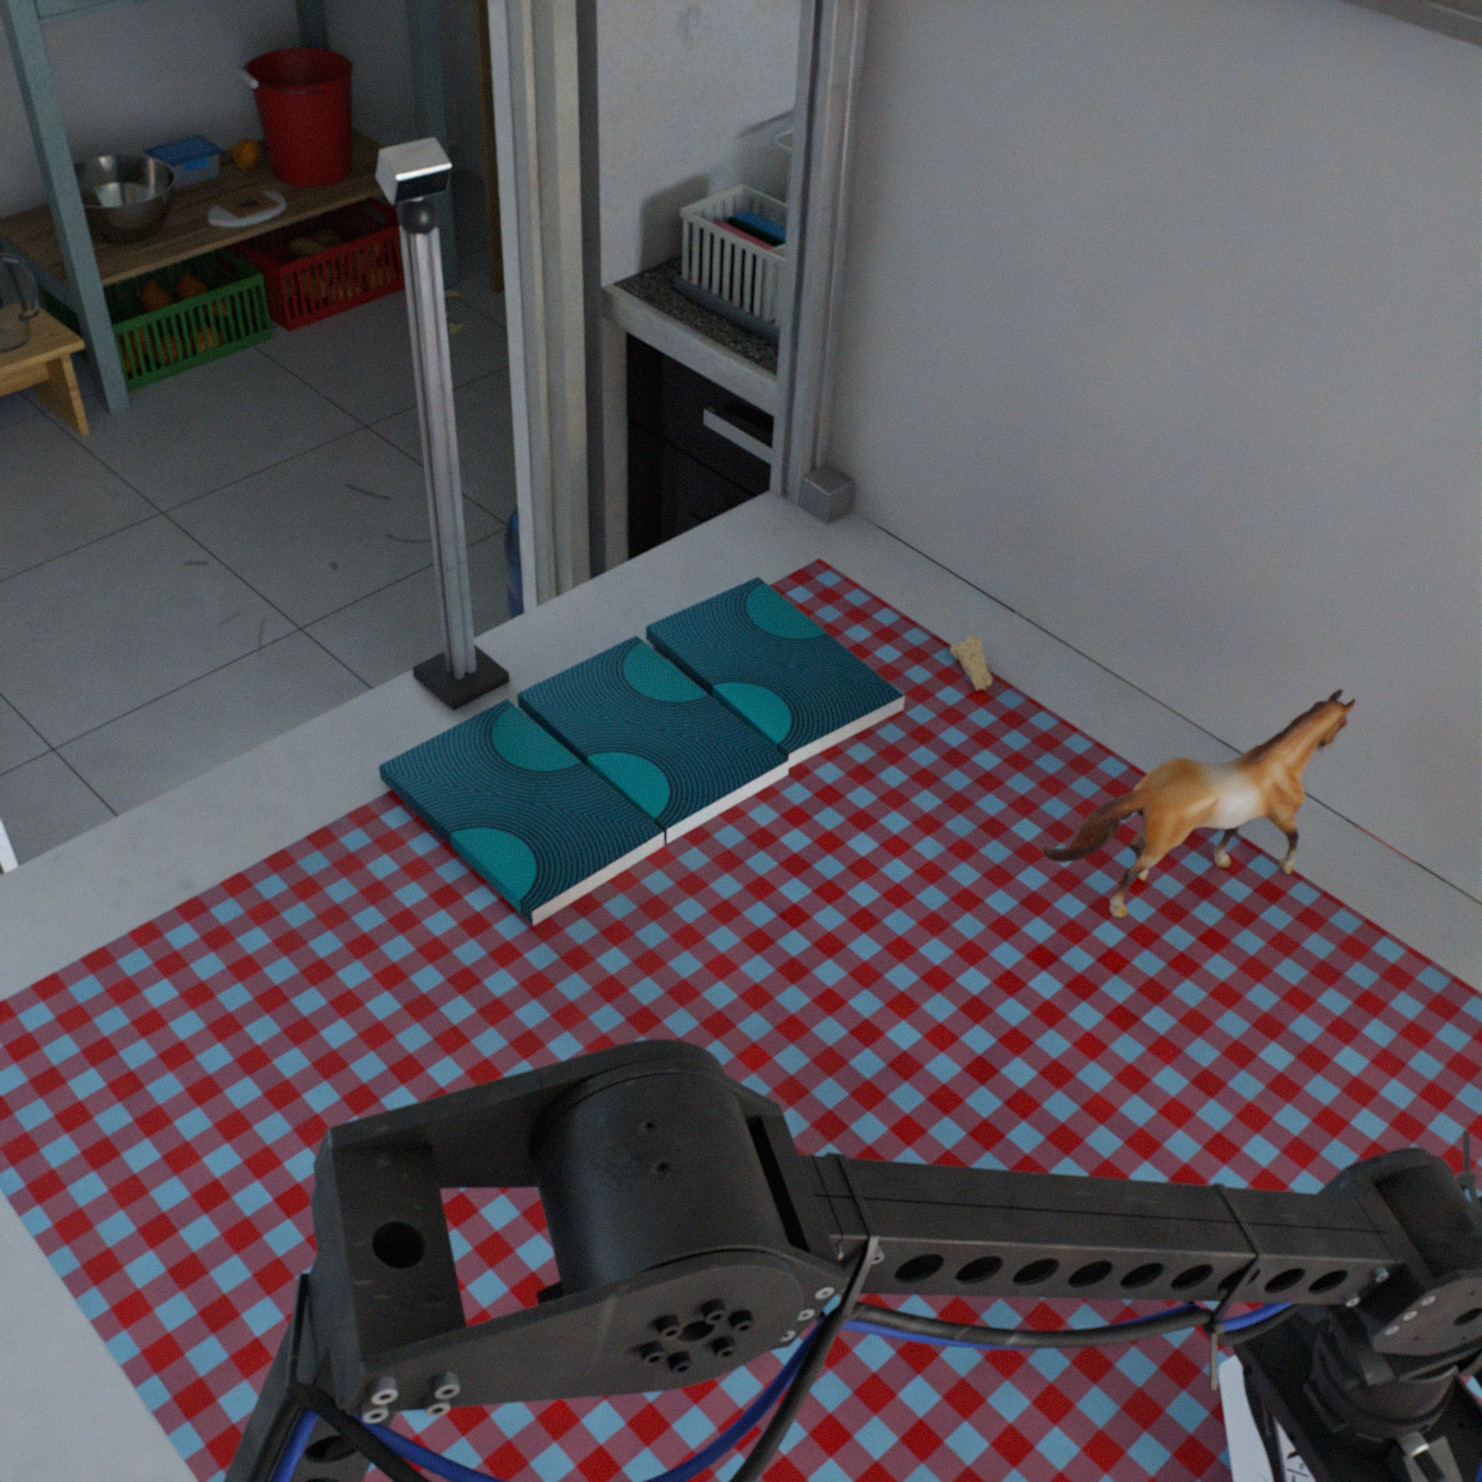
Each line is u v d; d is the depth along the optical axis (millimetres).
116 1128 1096
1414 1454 796
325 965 1202
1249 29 1116
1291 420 1227
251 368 3446
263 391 3383
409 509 3102
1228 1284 668
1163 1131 1126
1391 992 1223
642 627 1502
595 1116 514
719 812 1330
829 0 1326
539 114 1742
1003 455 1462
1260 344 1218
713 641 1465
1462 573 1178
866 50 1373
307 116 3397
